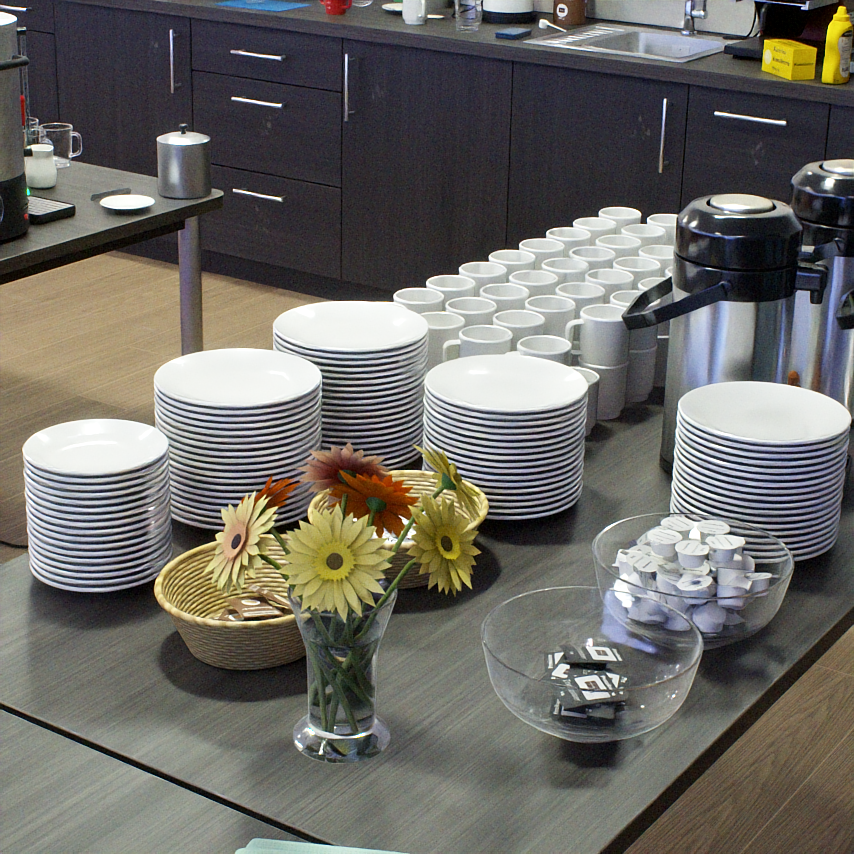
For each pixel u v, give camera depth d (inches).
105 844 65.73
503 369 96.52
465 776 70.56
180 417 88.63
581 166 198.61
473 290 111.11
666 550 80.16
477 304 108.57
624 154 195.14
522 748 72.59
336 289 227.08
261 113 222.08
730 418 89.66
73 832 66.39
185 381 91.82
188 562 81.82
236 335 214.12
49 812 67.57
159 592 78.11
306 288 229.83
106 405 191.29
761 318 94.64
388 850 65.78
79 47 236.22
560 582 86.85
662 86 190.20
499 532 92.11
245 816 67.63
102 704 75.12
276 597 81.98
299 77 217.12
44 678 77.04
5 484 170.96
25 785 69.25
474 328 103.41
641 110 192.42
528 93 199.72
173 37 224.68
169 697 75.78
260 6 221.62
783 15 190.29
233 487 89.02
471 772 70.84
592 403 104.08
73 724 73.56
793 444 85.47
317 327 99.46
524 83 199.63
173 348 209.19
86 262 241.68
